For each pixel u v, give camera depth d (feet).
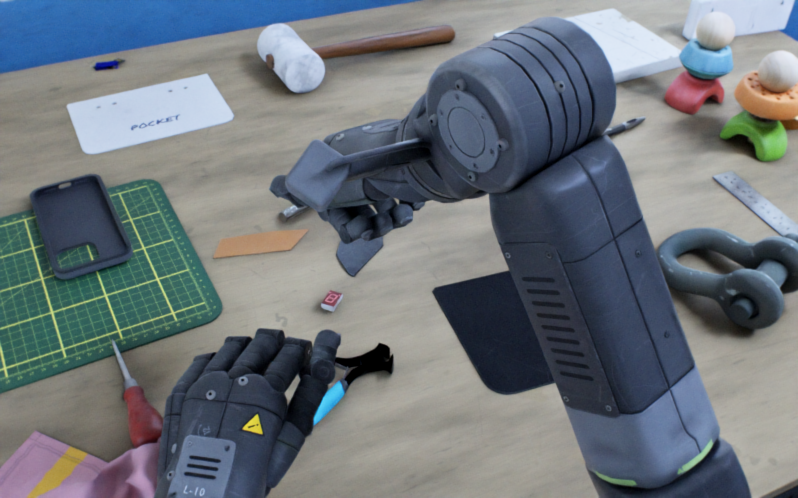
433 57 3.631
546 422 2.135
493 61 1.160
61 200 2.762
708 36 3.154
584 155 1.241
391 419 2.129
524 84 1.147
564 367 1.353
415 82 3.457
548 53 1.184
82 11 3.587
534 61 1.170
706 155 3.109
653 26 3.956
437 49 3.690
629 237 1.266
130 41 3.773
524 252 1.288
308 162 1.191
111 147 3.025
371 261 2.592
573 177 1.217
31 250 2.575
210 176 2.911
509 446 2.075
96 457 2.006
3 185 2.841
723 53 3.196
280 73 3.302
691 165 3.053
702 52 3.197
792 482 2.013
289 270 2.550
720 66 3.199
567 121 1.190
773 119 2.955
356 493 1.960
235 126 3.161
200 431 1.546
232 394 1.574
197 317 2.376
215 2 3.825
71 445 2.034
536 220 1.228
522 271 1.319
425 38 3.639
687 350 1.335
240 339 1.756
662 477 1.308
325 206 1.220
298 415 1.617
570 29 1.225
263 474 1.530
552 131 1.179
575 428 1.421
